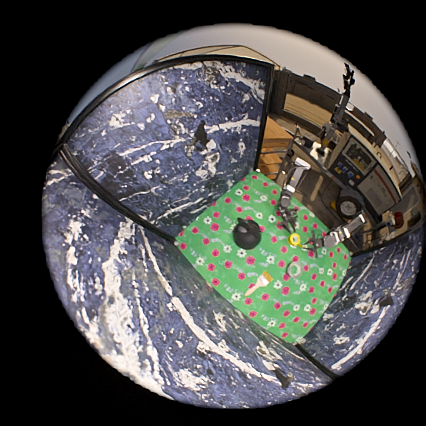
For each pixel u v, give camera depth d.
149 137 0.282
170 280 0.353
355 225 0.447
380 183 0.879
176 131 0.346
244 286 0.722
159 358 0.060
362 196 1.390
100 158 0.173
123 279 0.158
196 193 0.716
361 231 1.723
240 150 0.739
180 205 0.670
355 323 0.220
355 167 1.222
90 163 0.146
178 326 0.179
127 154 0.256
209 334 0.227
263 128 0.676
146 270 0.271
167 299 0.246
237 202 0.969
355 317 0.261
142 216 0.479
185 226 0.863
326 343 0.278
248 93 0.394
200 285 0.562
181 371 0.055
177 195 0.597
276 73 2.040
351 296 0.440
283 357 0.243
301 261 0.775
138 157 0.299
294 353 0.313
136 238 0.350
